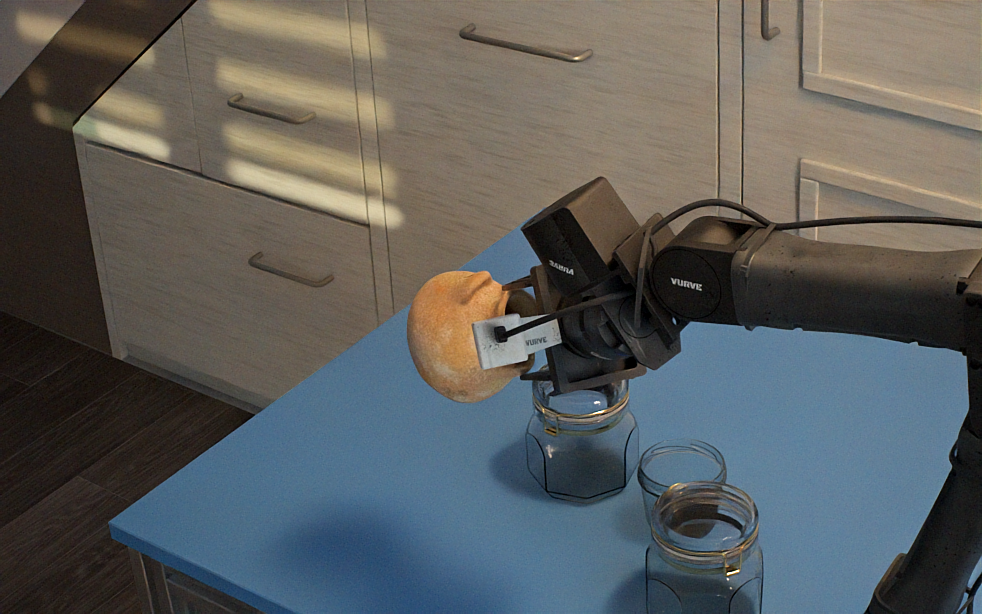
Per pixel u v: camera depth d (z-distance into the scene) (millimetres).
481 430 1830
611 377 1408
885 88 2219
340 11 2733
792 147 2350
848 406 1826
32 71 3286
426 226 2830
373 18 2699
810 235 2385
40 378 3476
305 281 3007
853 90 2243
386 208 2867
